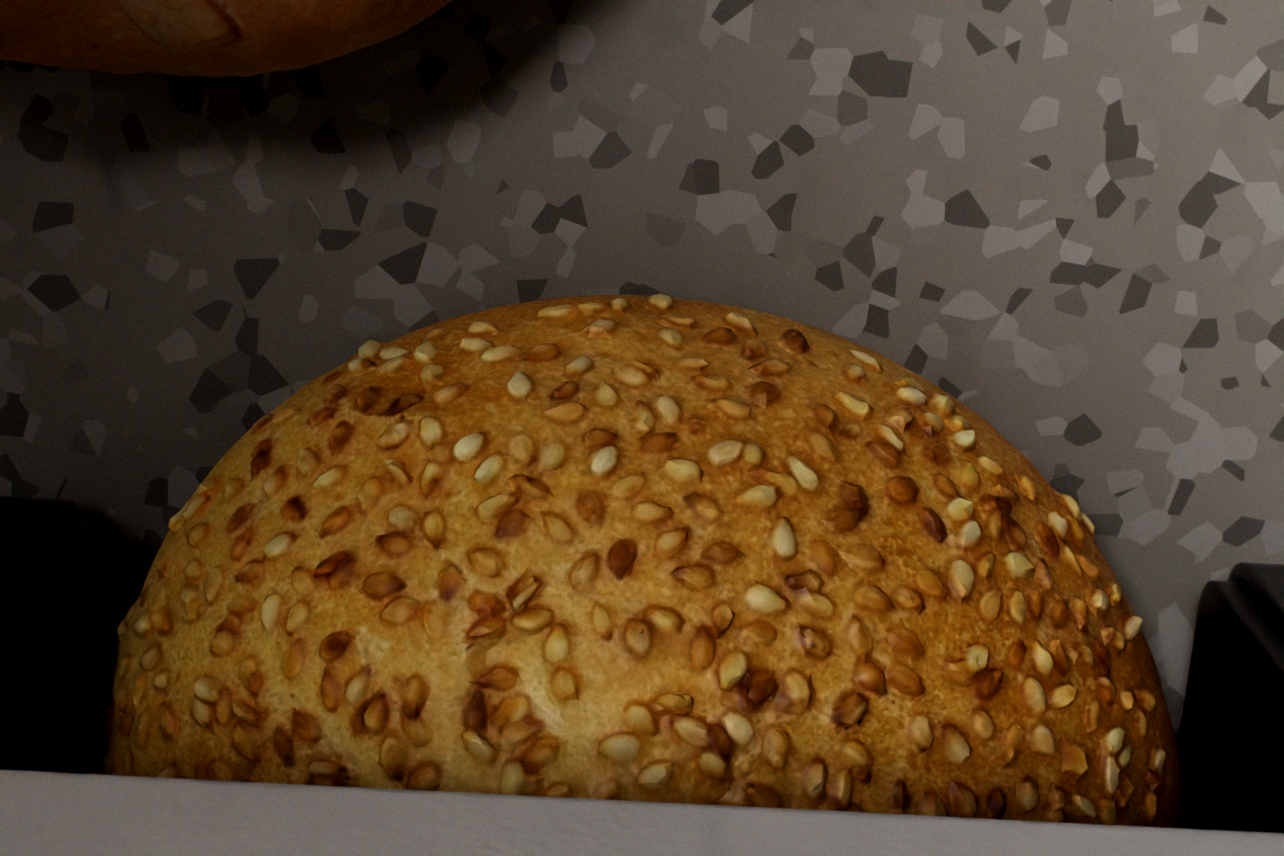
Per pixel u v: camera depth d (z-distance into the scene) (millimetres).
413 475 118
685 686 113
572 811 71
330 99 135
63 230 137
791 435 120
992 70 137
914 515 120
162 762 121
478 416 120
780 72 136
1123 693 126
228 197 137
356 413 122
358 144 136
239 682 118
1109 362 143
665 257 140
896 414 124
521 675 113
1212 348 143
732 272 140
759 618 115
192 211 137
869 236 140
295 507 120
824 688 115
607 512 116
